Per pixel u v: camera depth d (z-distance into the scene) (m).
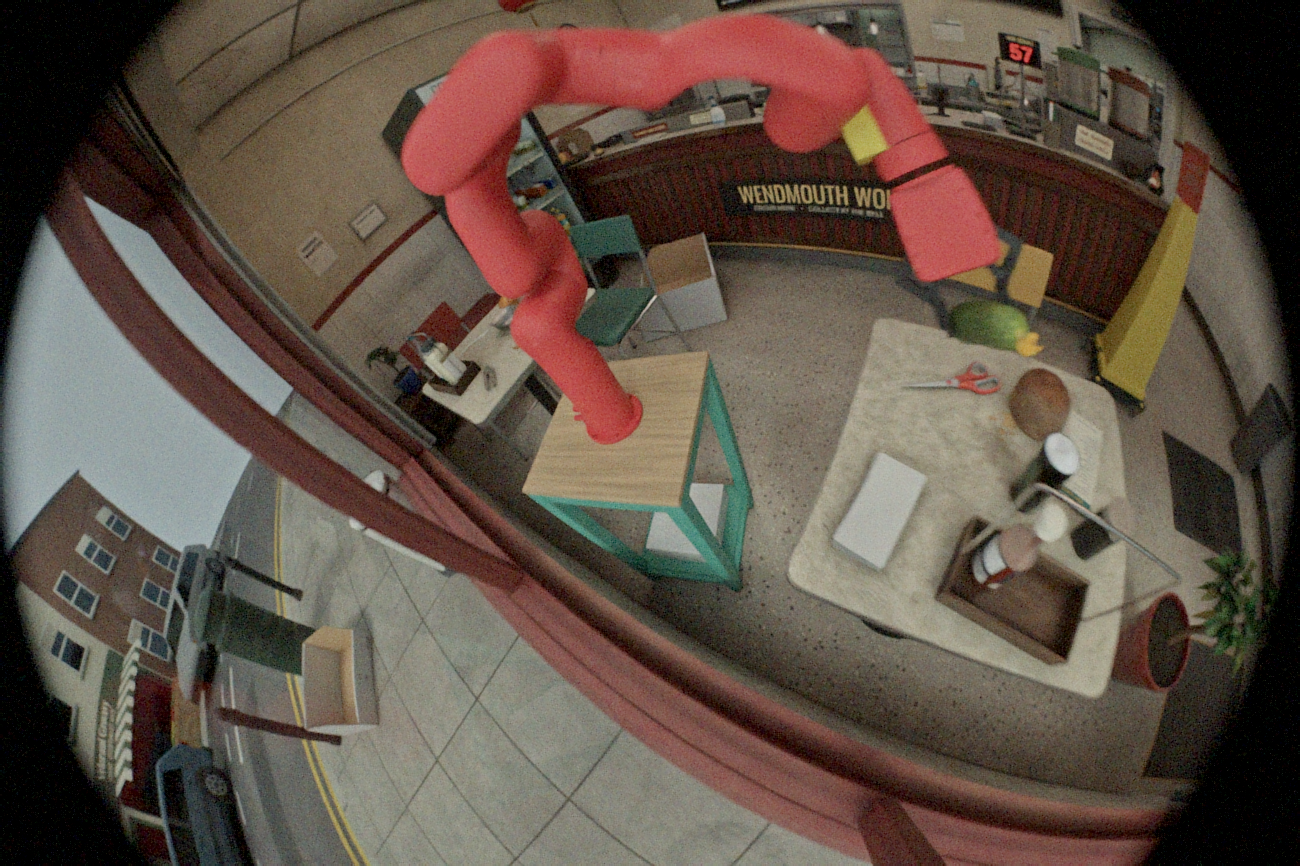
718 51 0.158
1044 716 0.461
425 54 1.251
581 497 0.674
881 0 0.971
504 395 1.017
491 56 0.154
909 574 0.405
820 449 1.343
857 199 1.417
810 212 1.653
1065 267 0.832
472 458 2.162
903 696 0.766
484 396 1.058
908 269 0.292
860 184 1.335
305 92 0.812
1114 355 0.654
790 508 1.268
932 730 0.658
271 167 0.935
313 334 0.914
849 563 0.452
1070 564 0.276
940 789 0.300
